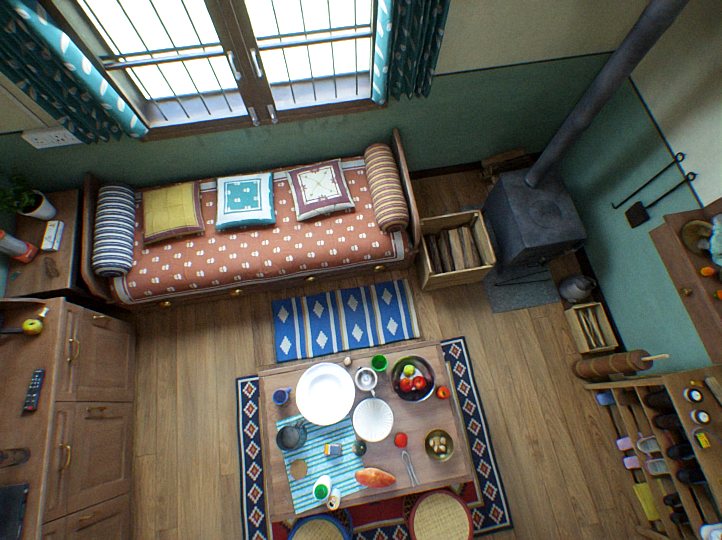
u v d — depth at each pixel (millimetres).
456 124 2398
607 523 2128
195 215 2204
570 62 2080
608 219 2320
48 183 2232
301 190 2255
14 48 1375
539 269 2662
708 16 1564
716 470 1601
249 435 2268
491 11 1707
